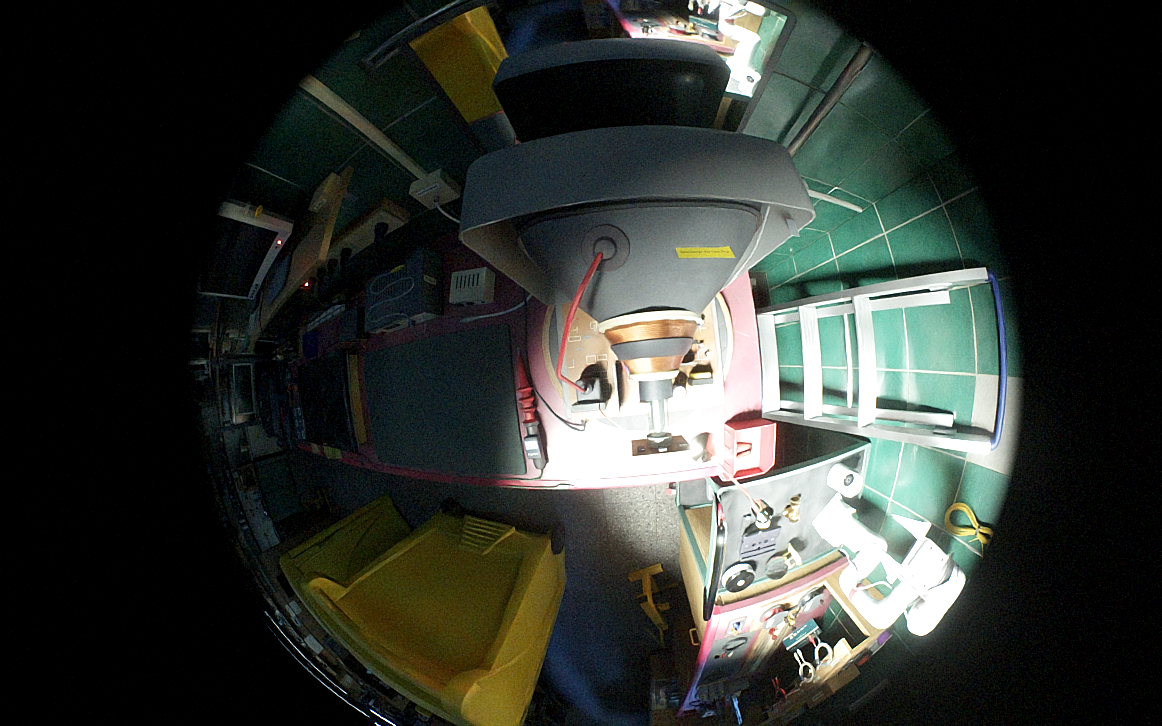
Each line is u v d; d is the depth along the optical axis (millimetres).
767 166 172
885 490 427
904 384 396
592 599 1440
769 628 455
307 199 186
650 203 214
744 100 177
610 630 1448
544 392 581
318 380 568
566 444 582
